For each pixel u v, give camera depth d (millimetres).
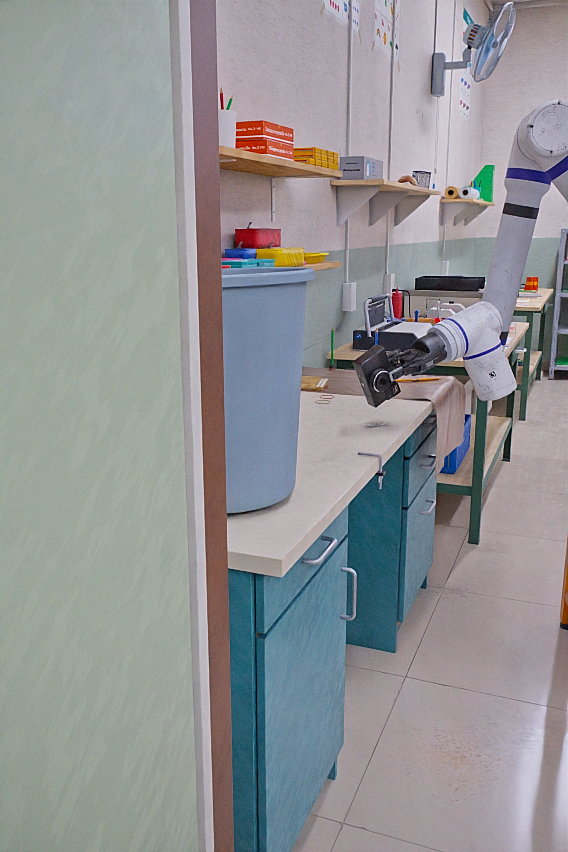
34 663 342
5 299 305
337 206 3143
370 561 2286
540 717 2021
